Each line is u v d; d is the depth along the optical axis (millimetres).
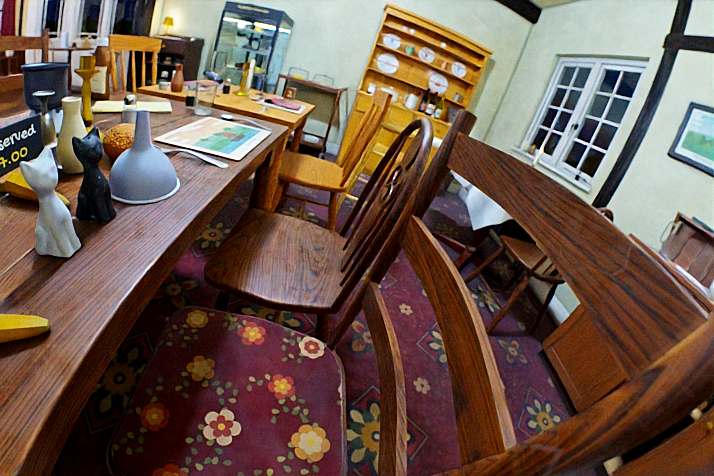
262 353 484
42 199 158
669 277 83
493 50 2761
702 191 805
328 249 860
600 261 132
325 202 2170
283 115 1063
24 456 58
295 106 1295
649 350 82
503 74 2908
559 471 86
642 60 1225
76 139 191
